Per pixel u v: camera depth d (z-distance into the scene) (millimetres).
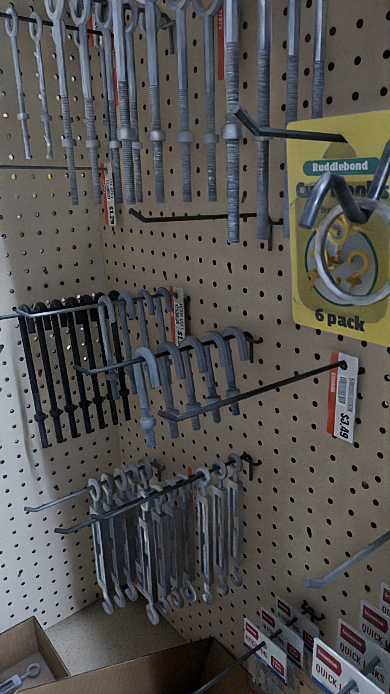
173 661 728
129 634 882
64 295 775
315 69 395
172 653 723
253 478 624
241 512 614
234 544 634
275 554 623
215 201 569
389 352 445
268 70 361
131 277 745
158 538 693
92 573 933
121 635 880
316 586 267
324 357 496
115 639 873
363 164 271
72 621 911
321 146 288
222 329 608
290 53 374
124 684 675
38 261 737
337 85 422
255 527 643
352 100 415
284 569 616
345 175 282
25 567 841
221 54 500
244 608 703
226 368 563
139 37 618
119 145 547
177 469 763
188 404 535
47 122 598
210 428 672
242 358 538
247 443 619
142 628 893
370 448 477
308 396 524
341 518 525
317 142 289
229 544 641
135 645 861
